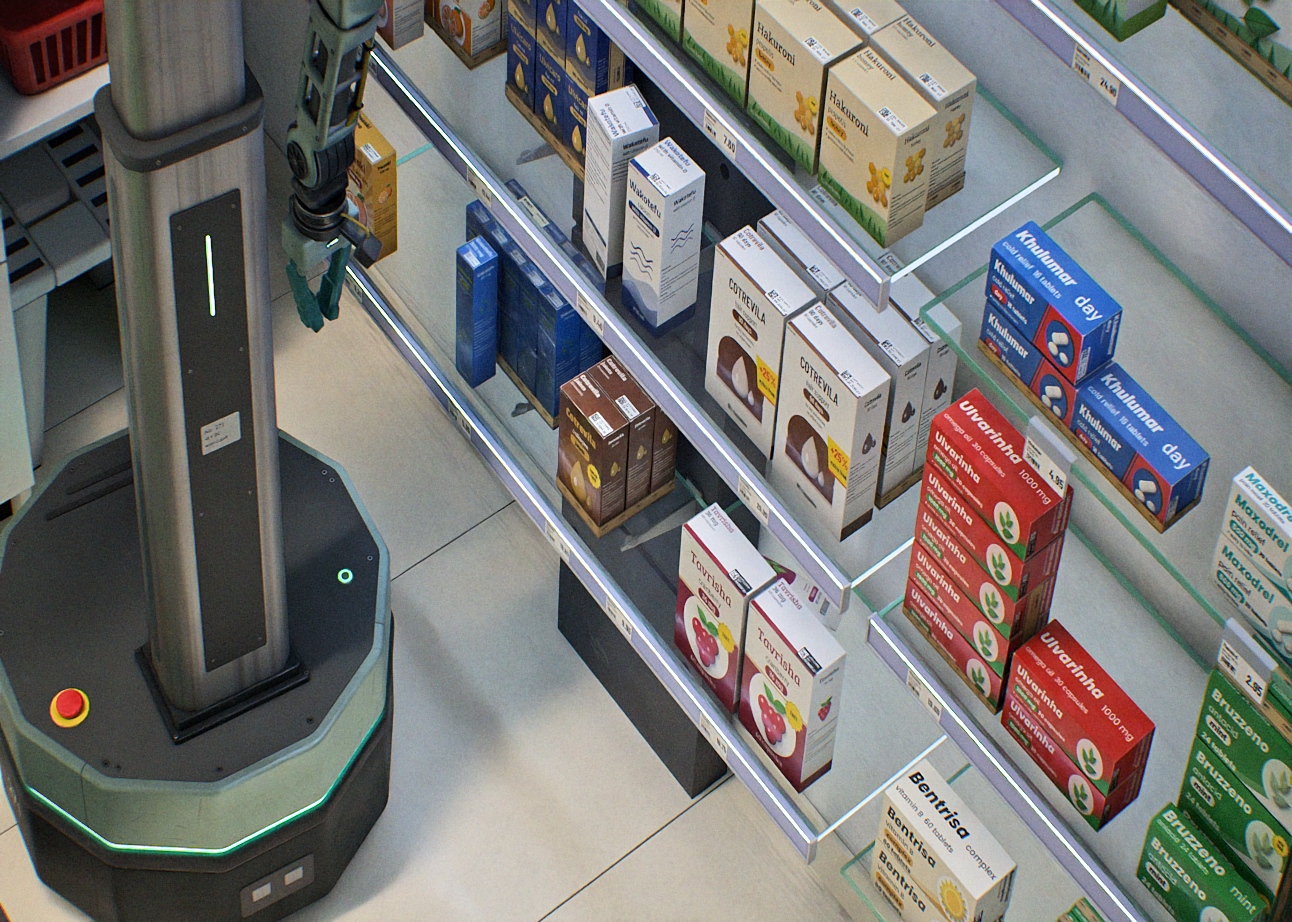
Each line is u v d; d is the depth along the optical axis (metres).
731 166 2.532
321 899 2.930
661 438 2.737
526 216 2.600
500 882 2.965
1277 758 1.958
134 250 2.359
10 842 2.947
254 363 2.504
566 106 2.616
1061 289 1.957
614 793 3.062
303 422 3.435
